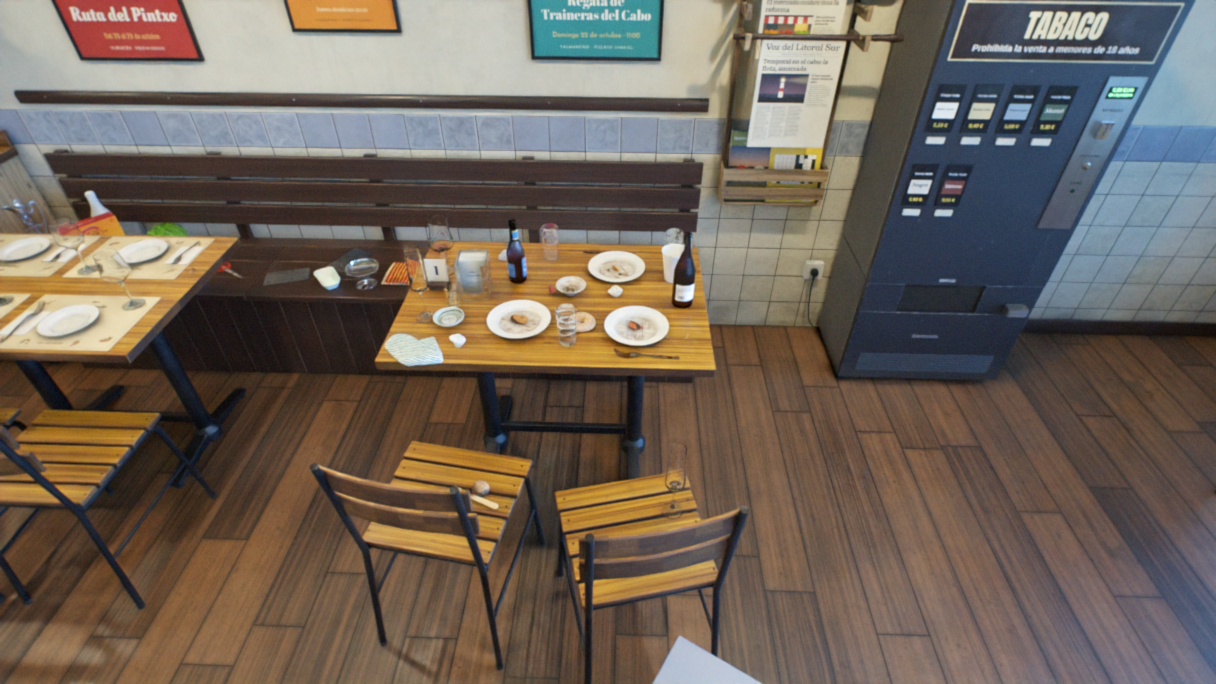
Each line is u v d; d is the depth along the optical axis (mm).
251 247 2932
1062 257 2927
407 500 1462
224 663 1925
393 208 2839
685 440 2630
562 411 2759
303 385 2884
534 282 2188
